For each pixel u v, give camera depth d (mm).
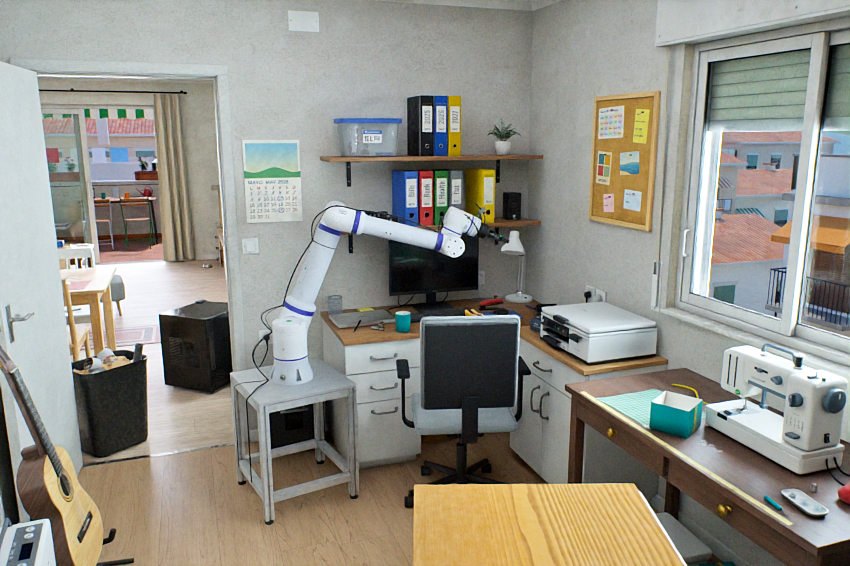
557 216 3907
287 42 3580
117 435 3784
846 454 2153
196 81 9302
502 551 1579
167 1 3356
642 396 2634
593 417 2641
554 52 3808
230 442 3934
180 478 3521
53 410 3192
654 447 2247
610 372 2981
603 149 3407
